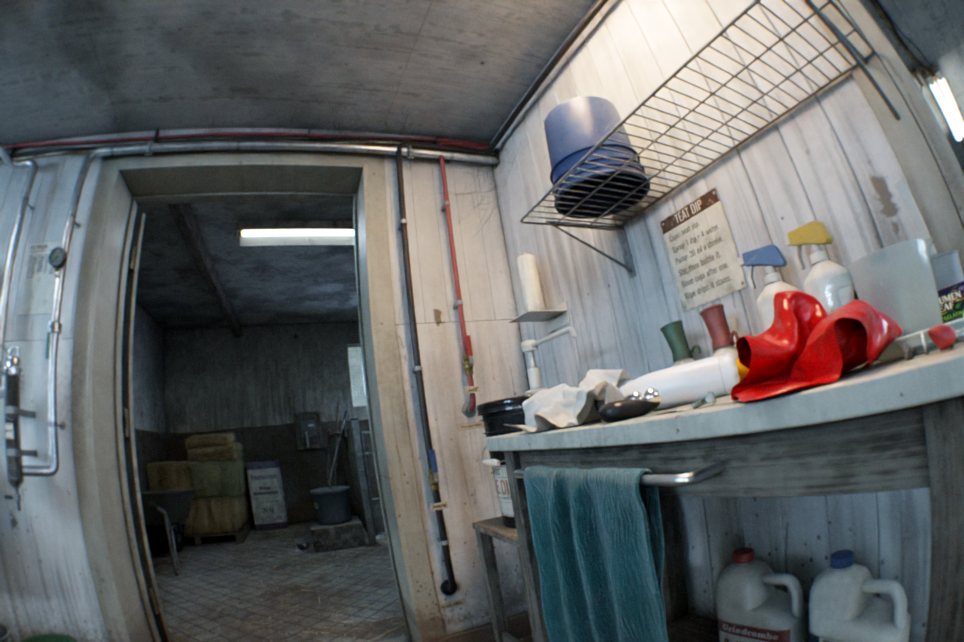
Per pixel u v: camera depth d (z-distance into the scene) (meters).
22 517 0.831
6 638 0.529
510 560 1.623
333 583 2.377
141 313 3.640
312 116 1.667
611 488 0.552
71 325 1.115
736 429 0.416
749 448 0.446
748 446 0.447
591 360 1.483
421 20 1.308
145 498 2.393
